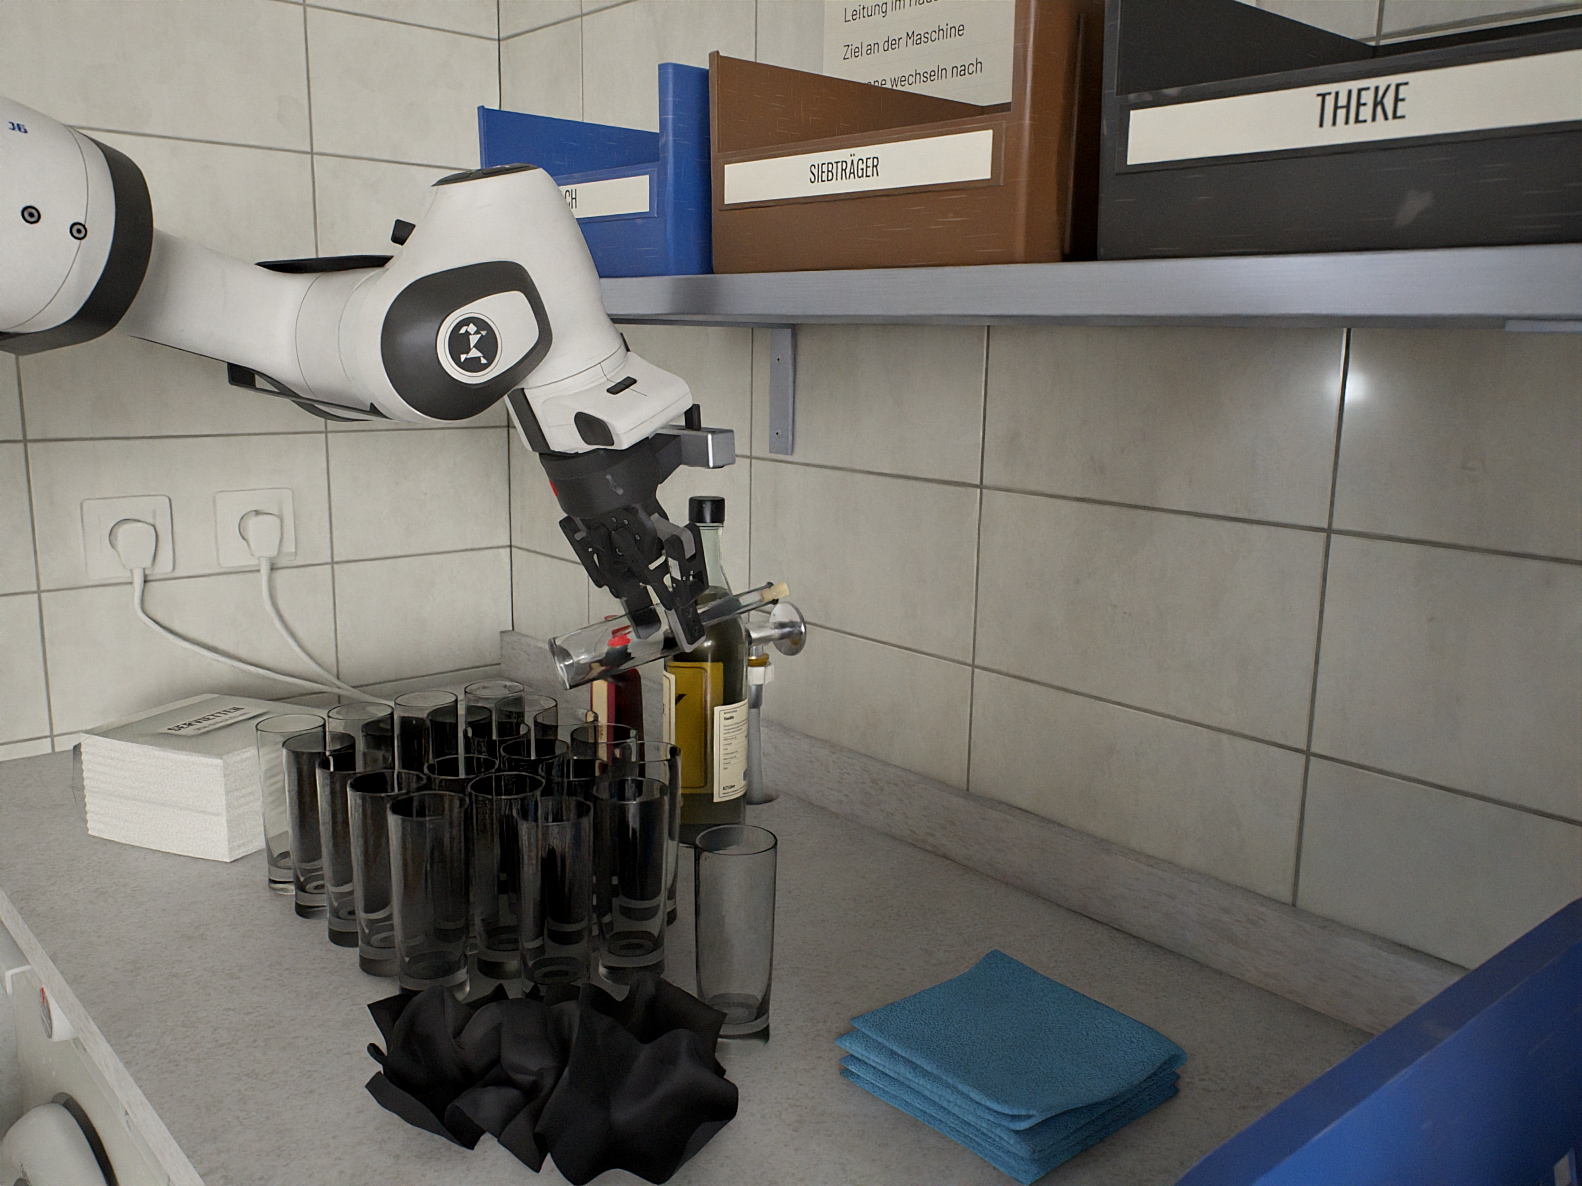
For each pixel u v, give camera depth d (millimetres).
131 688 1430
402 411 789
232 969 928
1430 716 841
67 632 1381
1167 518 969
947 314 707
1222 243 602
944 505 1132
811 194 796
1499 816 816
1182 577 965
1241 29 708
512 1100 737
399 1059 741
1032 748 1089
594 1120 723
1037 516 1059
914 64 1093
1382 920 880
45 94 1295
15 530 1335
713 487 1373
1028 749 1092
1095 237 727
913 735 1192
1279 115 572
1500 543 798
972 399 1096
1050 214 699
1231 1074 821
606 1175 710
